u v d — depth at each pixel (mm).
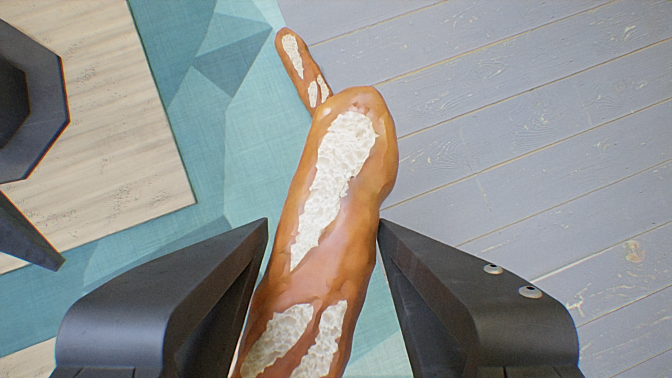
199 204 463
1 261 435
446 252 104
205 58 487
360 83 490
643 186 493
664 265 481
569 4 521
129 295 75
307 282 124
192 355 102
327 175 133
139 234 455
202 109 478
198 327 108
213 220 462
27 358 423
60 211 445
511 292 79
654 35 522
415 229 471
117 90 467
